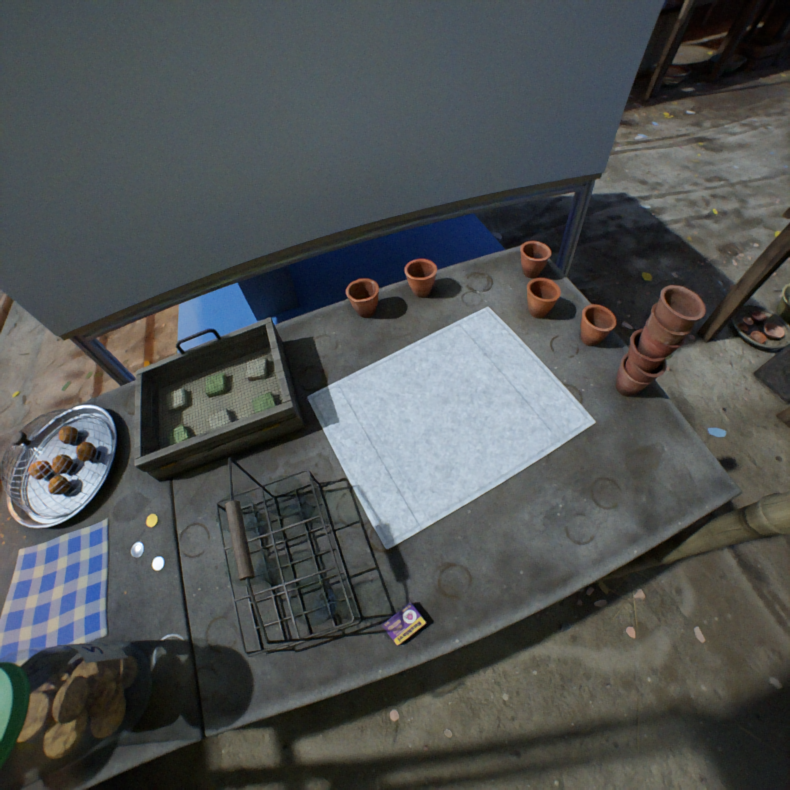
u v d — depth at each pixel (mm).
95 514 638
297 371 764
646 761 947
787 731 949
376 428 677
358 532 588
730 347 1678
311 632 513
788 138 2724
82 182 655
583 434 633
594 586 1223
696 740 958
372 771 1002
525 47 711
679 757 944
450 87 744
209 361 704
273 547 585
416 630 492
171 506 637
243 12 544
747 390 1543
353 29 609
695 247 2090
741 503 1292
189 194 759
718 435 1448
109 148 629
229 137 696
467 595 522
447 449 643
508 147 904
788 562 1167
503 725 1034
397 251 1899
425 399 698
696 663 1052
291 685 475
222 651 504
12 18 475
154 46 541
